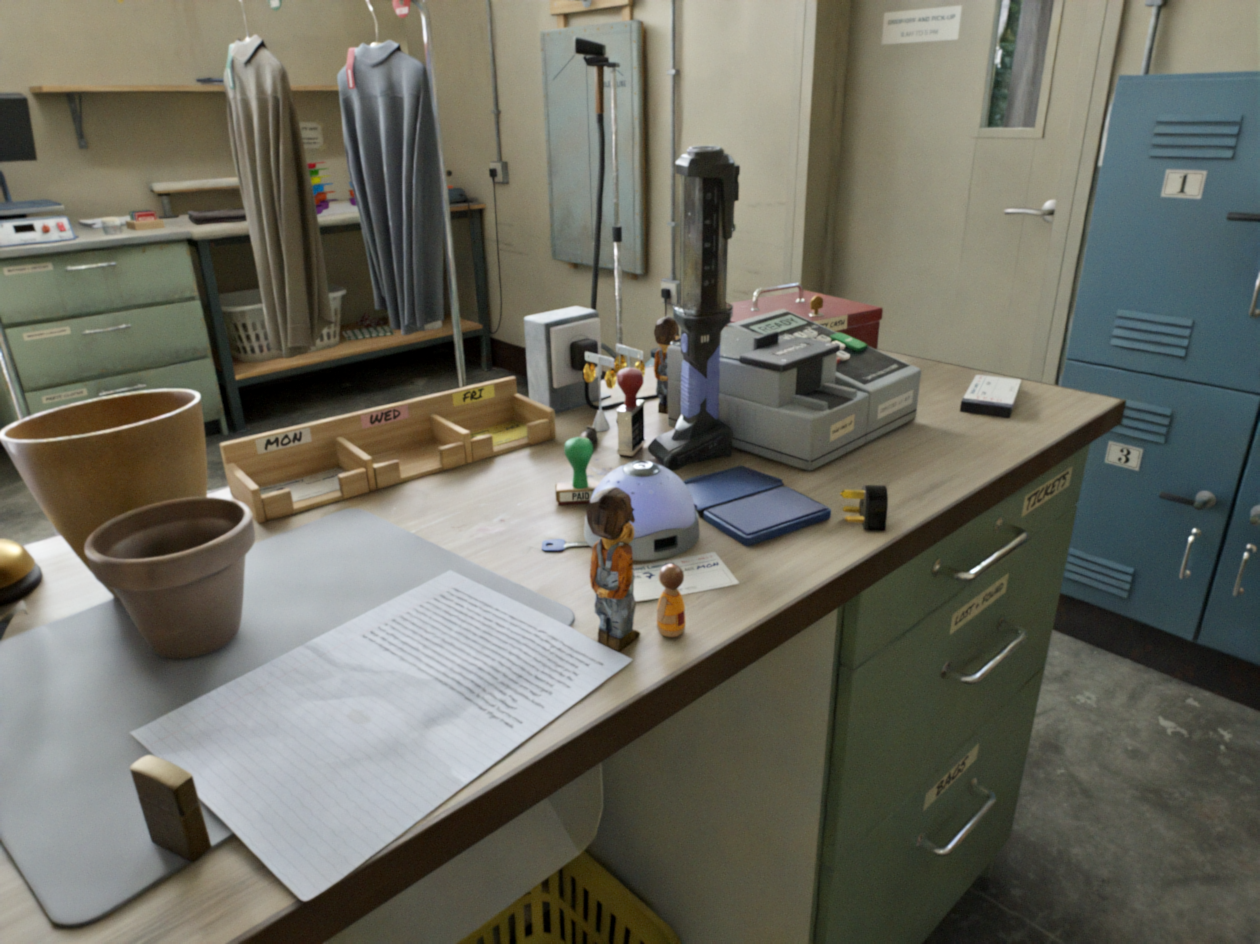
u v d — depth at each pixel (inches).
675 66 126.17
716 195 34.73
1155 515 77.70
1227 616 75.63
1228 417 71.35
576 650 26.32
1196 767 71.40
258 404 164.22
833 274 123.22
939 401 47.51
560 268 159.08
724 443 39.69
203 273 139.47
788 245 119.69
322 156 170.13
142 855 19.26
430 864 20.38
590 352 45.86
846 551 31.92
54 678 25.37
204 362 142.79
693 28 121.91
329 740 22.62
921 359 55.21
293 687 24.73
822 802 39.03
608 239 143.98
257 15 155.49
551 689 24.60
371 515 35.16
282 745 22.48
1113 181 72.75
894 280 116.41
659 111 130.84
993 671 47.64
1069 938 57.13
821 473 38.64
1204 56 80.05
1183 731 75.46
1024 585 47.25
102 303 130.43
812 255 120.03
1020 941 56.99
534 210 159.97
